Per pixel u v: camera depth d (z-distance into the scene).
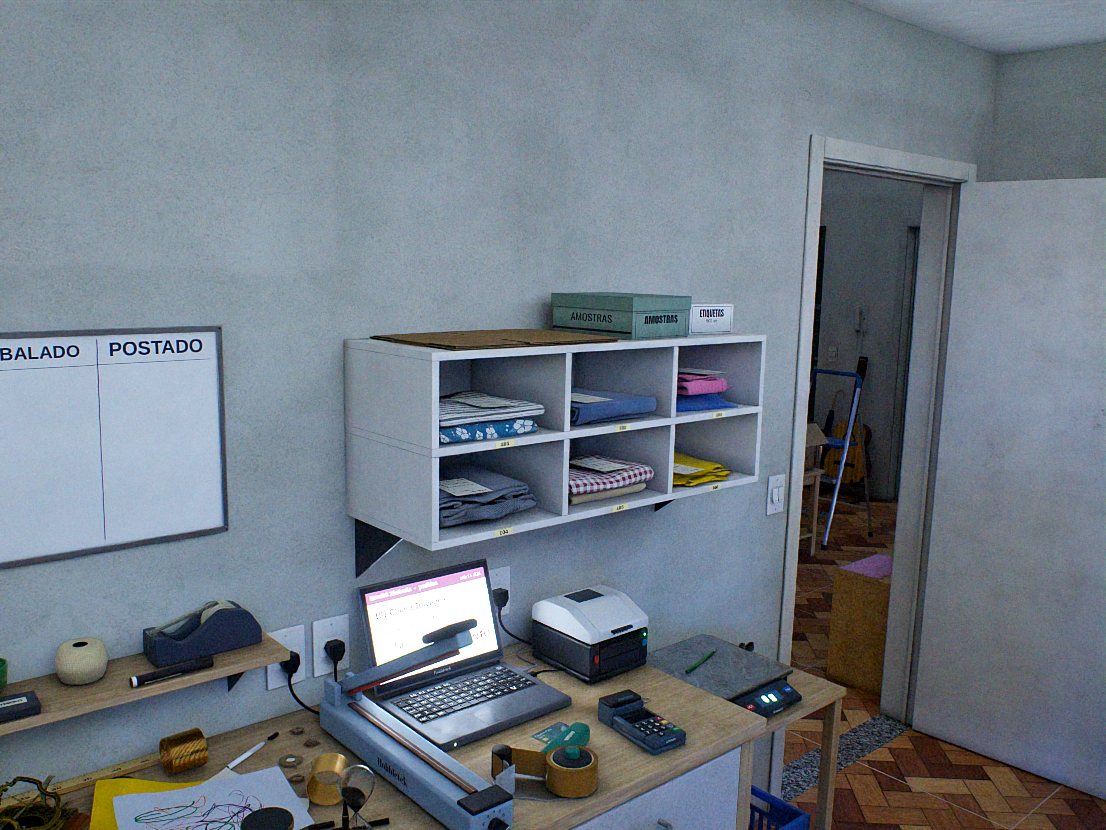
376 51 1.842
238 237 1.716
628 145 2.312
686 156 2.450
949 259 3.482
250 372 1.766
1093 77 3.224
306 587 1.904
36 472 1.537
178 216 1.641
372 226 1.890
